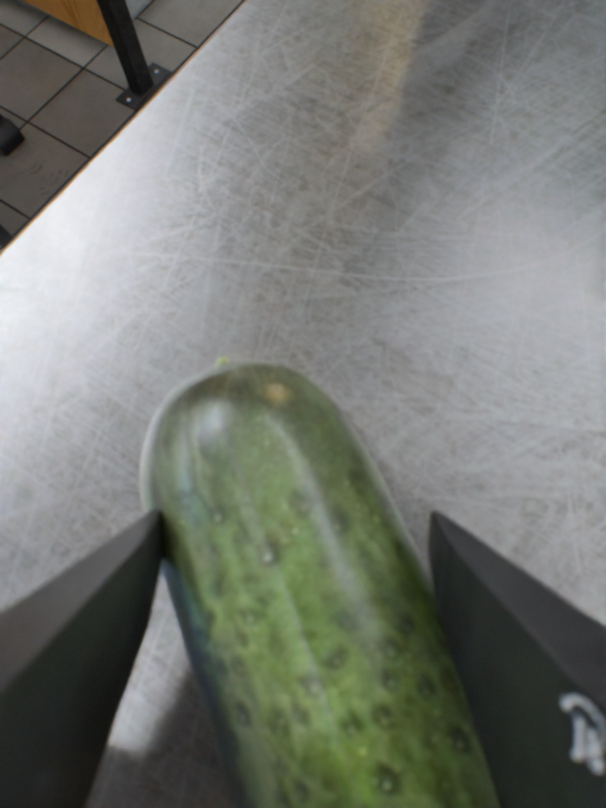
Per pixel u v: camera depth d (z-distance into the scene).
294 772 0.098
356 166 0.203
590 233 0.188
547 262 0.185
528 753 0.084
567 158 0.198
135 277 0.192
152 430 0.130
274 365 0.132
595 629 0.082
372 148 0.205
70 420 0.176
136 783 0.142
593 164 0.197
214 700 0.112
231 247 0.194
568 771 0.075
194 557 0.115
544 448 0.165
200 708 0.147
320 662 0.102
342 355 0.178
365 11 0.228
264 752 0.102
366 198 0.198
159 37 1.509
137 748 0.145
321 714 0.099
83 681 0.089
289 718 0.100
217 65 0.222
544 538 0.156
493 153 0.201
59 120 1.431
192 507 0.116
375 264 0.189
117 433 0.174
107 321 0.187
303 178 0.202
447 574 0.110
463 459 0.165
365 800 0.094
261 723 0.103
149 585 0.114
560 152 0.200
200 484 0.116
